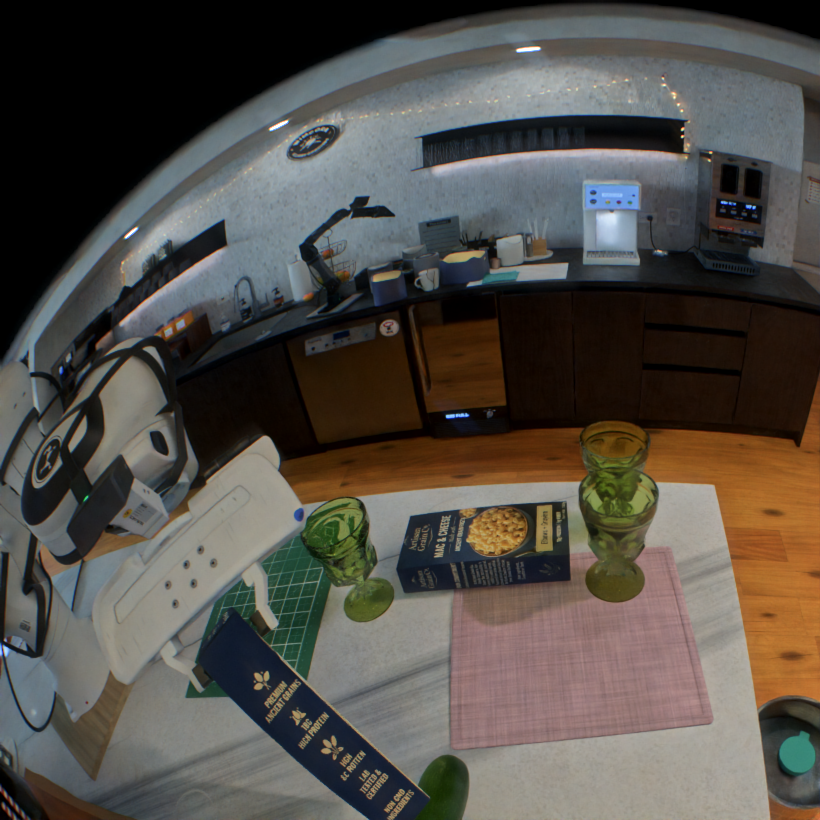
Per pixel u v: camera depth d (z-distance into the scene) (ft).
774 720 3.737
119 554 2.536
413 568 2.095
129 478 0.596
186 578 0.953
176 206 2.567
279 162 3.398
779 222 6.086
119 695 1.916
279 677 1.075
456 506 2.507
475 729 1.928
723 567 2.315
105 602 0.834
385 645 2.116
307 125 2.584
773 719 3.749
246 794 1.780
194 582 0.960
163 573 0.927
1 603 0.917
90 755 1.735
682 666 2.058
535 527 2.199
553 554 2.110
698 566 2.315
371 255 6.507
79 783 1.704
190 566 0.953
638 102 3.836
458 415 7.871
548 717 1.954
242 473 0.970
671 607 2.191
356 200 4.363
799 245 9.149
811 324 6.215
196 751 1.857
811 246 9.094
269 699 1.065
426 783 1.669
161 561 0.919
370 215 4.755
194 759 1.838
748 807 1.798
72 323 3.053
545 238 6.331
